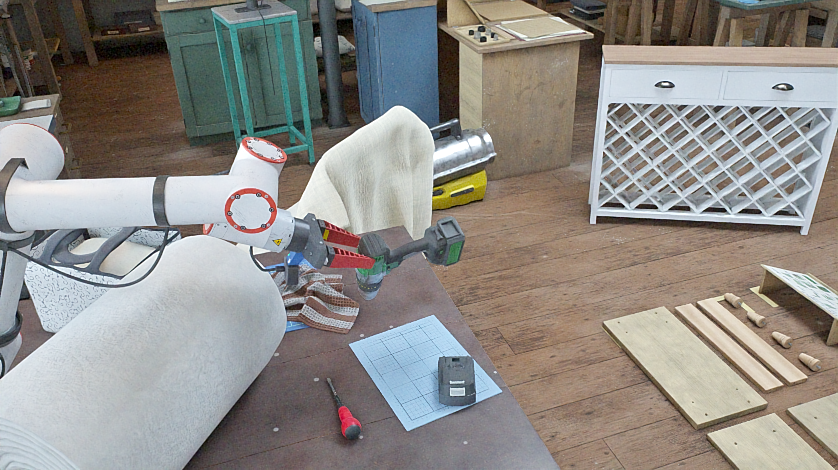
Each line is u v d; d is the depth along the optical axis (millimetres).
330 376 1512
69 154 3104
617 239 3332
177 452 1143
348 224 2082
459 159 3517
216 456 1331
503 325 2806
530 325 2797
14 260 1230
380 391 1465
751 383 2471
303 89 3940
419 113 4150
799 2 3969
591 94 5048
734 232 3347
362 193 2296
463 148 3523
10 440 1031
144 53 6411
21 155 1117
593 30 6518
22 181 1057
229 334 1269
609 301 2914
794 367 2506
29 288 1614
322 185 2060
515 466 1285
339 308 1703
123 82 5693
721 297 2907
